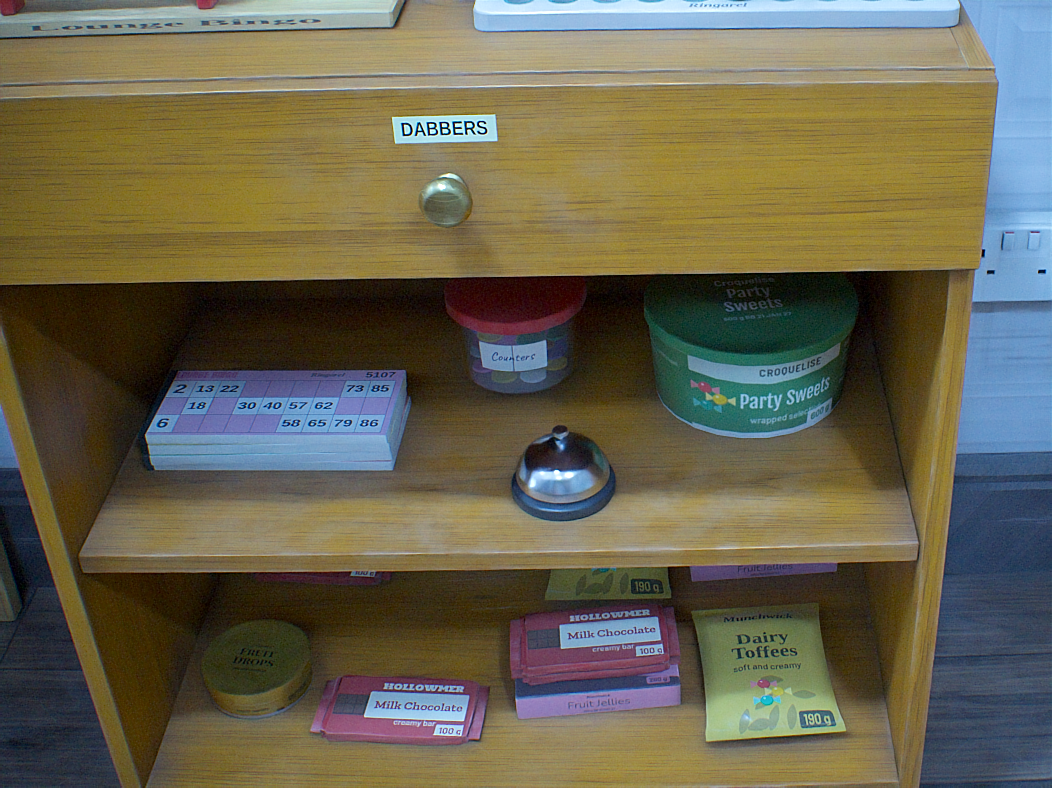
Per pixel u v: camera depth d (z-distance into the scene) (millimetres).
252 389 1270
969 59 954
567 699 1335
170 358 1368
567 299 1313
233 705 1326
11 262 962
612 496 1207
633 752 1309
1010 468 1658
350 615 1456
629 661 1341
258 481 1217
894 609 1303
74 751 1468
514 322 1279
